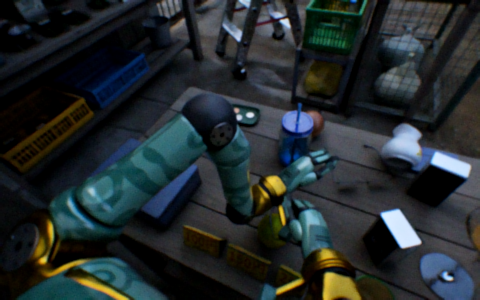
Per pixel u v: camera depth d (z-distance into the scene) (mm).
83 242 284
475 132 1669
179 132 292
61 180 1592
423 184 567
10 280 255
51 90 1640
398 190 622
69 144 1527
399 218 454
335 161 488
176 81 2226
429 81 1425
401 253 448
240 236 569
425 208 588
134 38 2266
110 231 284
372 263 517
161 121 830
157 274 1083
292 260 529
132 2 1553
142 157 287
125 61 2016
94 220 276
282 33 2570
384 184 635
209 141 302
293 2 1959
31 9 1439
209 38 2714
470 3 1152
